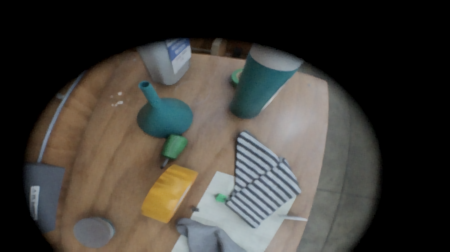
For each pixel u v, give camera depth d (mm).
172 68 255
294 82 308
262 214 284
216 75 309
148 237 292
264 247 289
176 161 299
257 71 162
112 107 305
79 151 300
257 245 290
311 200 295
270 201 286
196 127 302
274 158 281
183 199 295
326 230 1075
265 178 284
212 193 295
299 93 307
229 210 293
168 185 190
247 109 260
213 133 302
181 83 308
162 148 300
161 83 301
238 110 276
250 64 160
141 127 291
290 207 294
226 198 295
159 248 290
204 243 281
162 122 266
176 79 294
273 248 290
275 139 301
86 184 297
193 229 257
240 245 290
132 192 296
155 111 247
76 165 299
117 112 304
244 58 520
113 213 294
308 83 308
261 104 238
